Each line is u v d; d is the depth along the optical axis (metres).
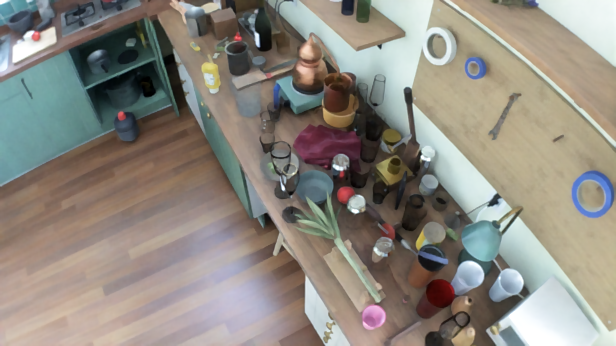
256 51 1.933
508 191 1.139
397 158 1.429
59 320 1.949
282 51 1.935
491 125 1.099
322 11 1.348
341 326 1.170
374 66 1.563
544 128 0.920
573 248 0.960
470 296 1.122
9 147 2.266
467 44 1.045
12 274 2.085
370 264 1.276
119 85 2.615
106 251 2.236
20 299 1.994
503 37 0.714
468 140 1.220
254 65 1.855
